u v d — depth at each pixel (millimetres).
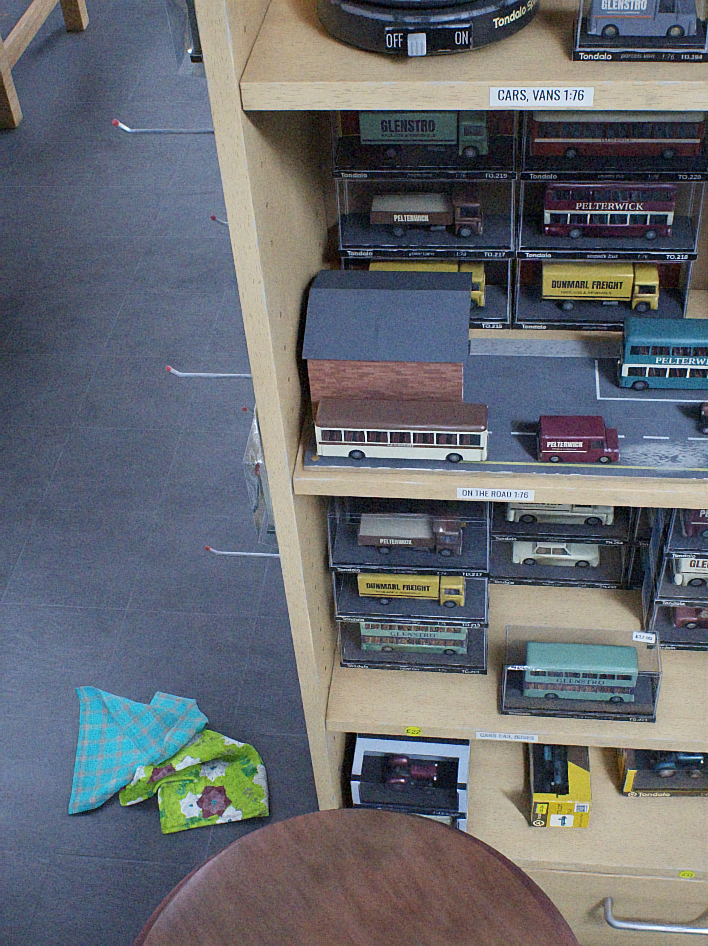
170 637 1973
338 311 973
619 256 1030
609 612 1296
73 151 3161
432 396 976
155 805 1750
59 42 3659
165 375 2463
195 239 2820
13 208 2972
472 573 1137
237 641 1959
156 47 3588
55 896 1656
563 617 1295
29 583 2076
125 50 3587
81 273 2748
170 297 2659
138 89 3396
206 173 3036
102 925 1622
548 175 981
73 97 3386
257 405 917
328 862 816
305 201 997
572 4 787
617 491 945
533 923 776
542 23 769
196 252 2781
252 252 817
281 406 920
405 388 973
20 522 2184
